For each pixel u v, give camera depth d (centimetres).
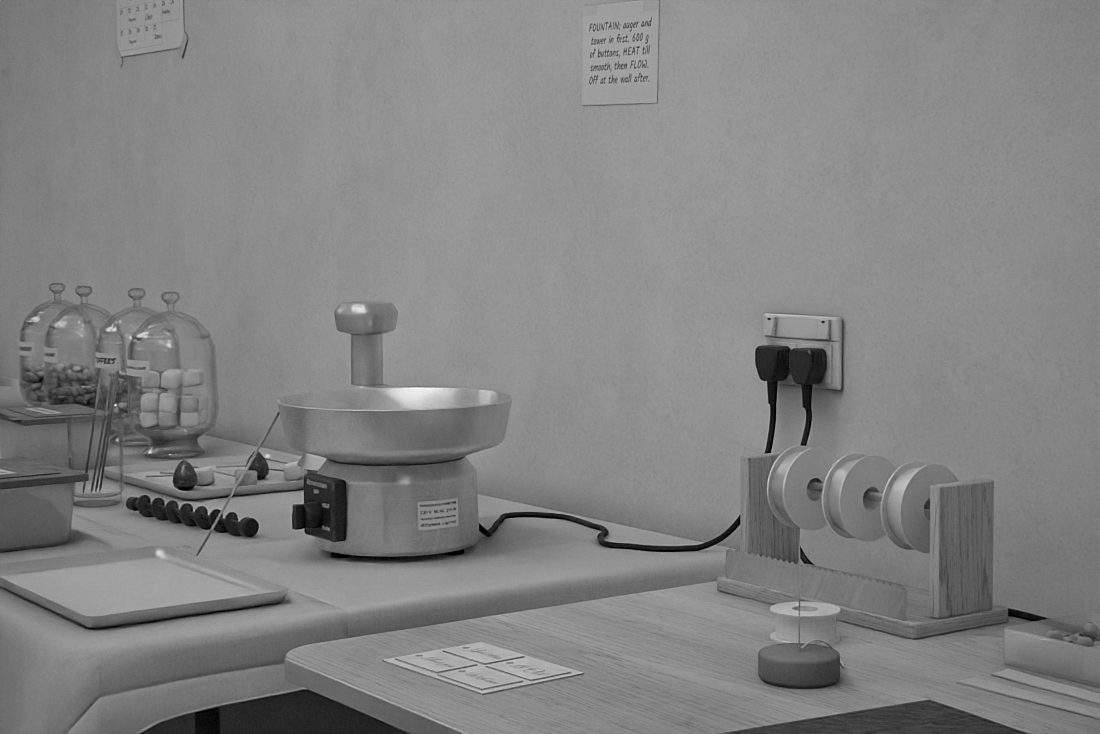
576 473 231.0
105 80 350.7
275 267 296.5
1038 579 171.4
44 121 378.5
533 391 238.0
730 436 206.3
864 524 168.7
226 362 313.4
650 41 214.3
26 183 389.2
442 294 255.1
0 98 399.5
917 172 181.2
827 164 191.4
